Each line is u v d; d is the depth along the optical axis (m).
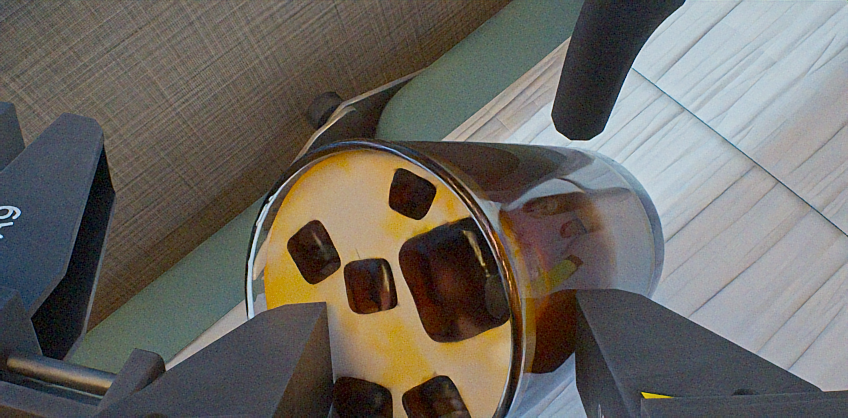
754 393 0.122
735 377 0.142
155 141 0.597
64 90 0.511
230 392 0.149
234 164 0.676
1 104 0.228
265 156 0.696
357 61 0.691
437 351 0.183
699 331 0.163
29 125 0.511
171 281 0.594
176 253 0.707
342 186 0.193
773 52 0.595
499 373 0.173
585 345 0.178
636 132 0.583
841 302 0.506
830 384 0.485
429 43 0.744
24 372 0.162
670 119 0.584
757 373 0.143
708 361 0.149
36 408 0.147
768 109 0.575
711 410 0.117
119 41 0.514
